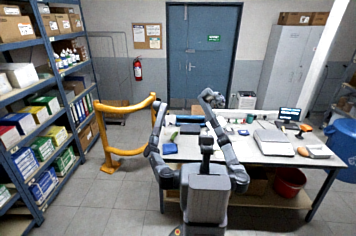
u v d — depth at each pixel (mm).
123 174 2567
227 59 3764
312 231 1935
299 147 1710
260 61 3654
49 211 2087
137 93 4112
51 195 2110
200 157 1667
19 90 1703
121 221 1991
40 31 1862
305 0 3146
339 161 1643
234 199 1993
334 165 1599
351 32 3346
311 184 2455
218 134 1463
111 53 3721
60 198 2229
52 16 2064
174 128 2077
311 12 2907
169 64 3870
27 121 1780
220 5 3319
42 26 1886
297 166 1620
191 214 952
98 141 3211
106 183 2428
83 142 2759
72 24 2413
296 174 2075
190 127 2017
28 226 1815
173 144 1789
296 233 1912
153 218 2024
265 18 3296
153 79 3940
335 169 1647
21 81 1739
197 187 865
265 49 3544
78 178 2496
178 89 4126
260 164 1630
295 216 2068
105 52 3633
